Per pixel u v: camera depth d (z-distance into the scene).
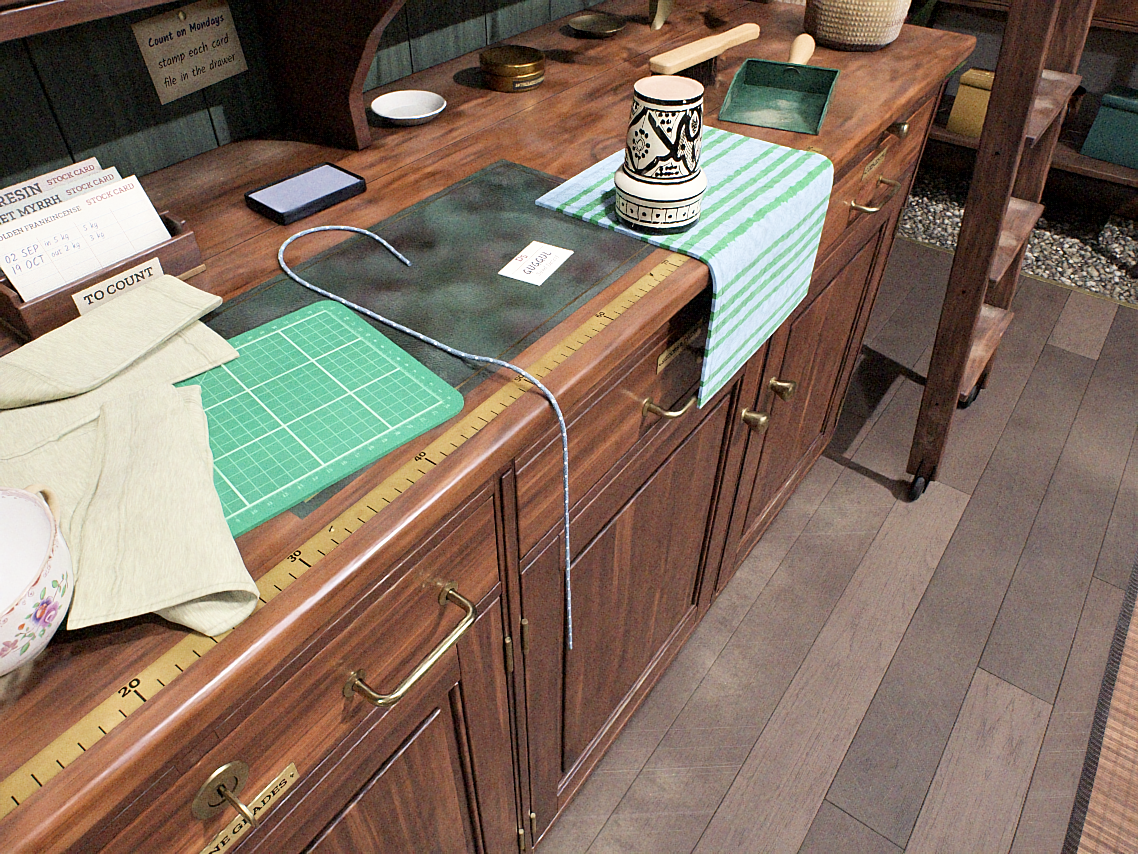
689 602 1.269
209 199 0.768
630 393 0.721
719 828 1.203
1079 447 1.836
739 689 1.374
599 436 0.703
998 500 1.710
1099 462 1.799
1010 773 1.268
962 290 1.406
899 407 1.938
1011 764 1.279
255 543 0.451
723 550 1.296
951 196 2.803
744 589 1.532
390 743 0.615
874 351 2.108
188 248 0.650
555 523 0.702
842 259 1.159
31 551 0.408
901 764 1.278
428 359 0.580
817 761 1.281
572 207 0.752
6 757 0.358
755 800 1.234
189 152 0.835
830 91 0.913
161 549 0.416
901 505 1.697
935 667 1.408
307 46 0.811
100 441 0.494
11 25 0.483
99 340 0.568
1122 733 1.314
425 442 0.514
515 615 0.704
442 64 1.067
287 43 0.827
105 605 0.393
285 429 0.518
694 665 1.409
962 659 1.421
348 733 0.557
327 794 0.568
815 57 1.098
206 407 0.534
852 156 0.896
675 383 0.804
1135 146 2.298
